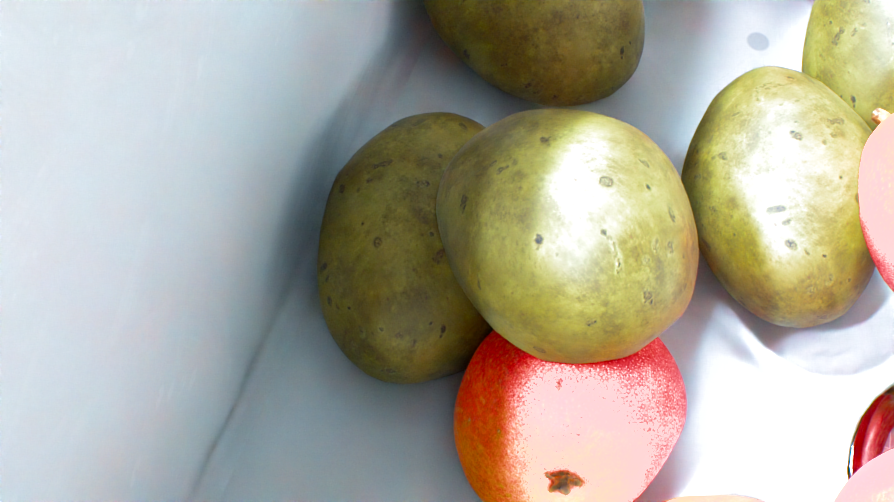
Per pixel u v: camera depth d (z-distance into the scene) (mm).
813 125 529
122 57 335
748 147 530
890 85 564
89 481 402
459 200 450
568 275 423
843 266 522
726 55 630
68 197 329
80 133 325
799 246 520
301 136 506
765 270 525
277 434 530
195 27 374
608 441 471
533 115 461
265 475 523
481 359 496
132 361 407
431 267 496
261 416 533
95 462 402
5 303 314
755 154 528
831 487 542
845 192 523
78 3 303
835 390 561
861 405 559
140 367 415
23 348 330
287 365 543
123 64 336
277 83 459
